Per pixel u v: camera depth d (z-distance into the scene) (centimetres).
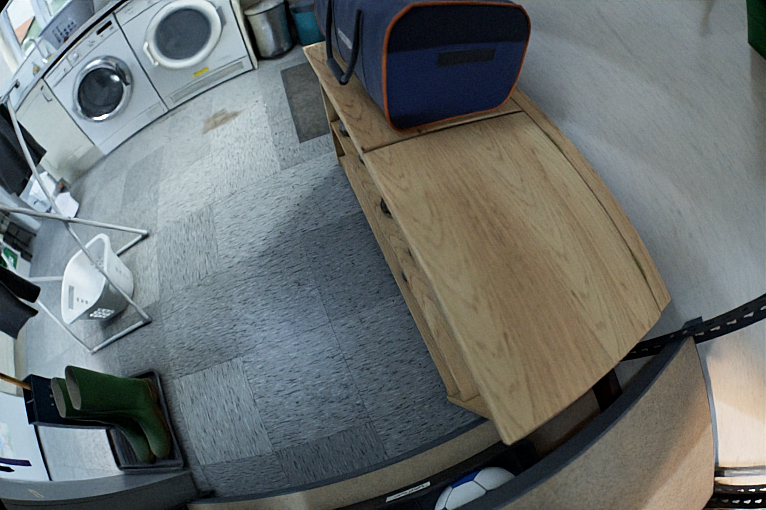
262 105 122.3
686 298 30.9
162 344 78.2
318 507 50.0
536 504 21.3
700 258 26.6
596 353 29.7
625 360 45.5
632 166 36.2
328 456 66.4
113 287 72.1
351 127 44.9
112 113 100.7
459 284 34.1
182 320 81.8
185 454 63.4
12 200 70.1
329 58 47.6
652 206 34.8
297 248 91.0
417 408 71.6
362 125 45.0
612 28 25.2
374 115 46.0
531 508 21.1
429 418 70.4
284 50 138.9
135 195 105.5
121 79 86.3
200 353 77.6
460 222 37.4
